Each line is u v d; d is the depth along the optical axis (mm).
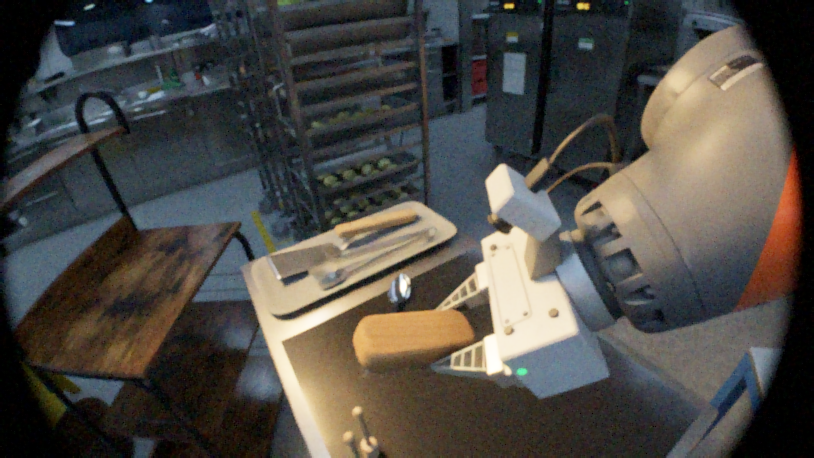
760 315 1464
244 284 2048
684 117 180
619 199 186
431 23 4409
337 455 424
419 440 433
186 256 1021
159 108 2859
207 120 3103
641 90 1977
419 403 477
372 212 1565
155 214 2932
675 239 160
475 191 2760
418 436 438
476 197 2678
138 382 690
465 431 438
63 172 2618
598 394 457
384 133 1420
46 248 2625
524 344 192
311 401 491
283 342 586
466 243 776
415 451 422
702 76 173
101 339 755
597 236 189
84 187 2762
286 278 724
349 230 768
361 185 1496
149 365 696
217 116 3135
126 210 1137
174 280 928
